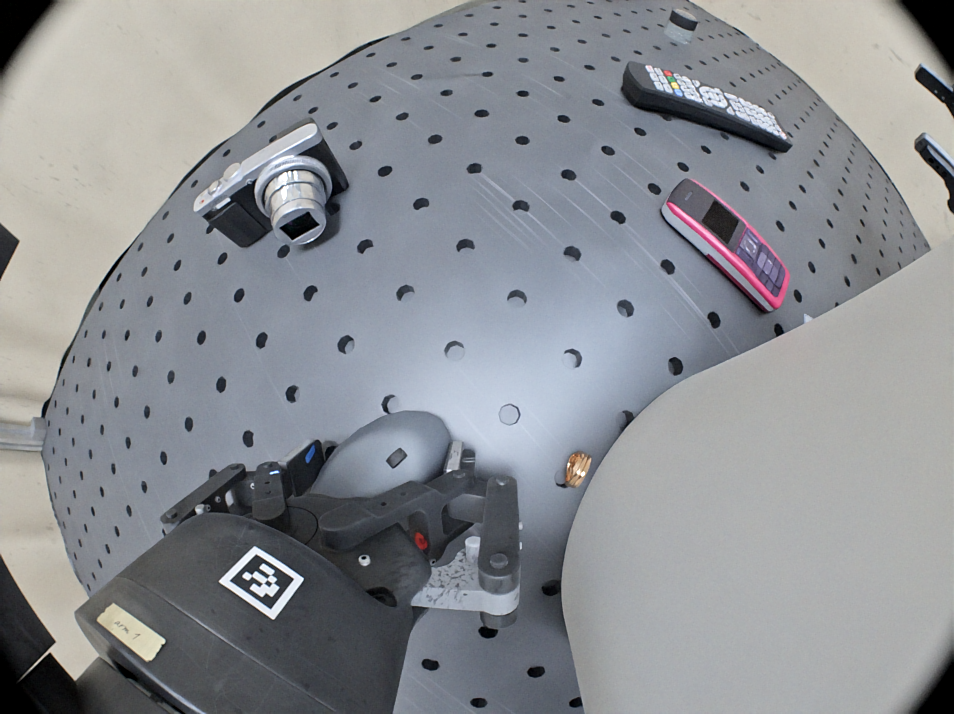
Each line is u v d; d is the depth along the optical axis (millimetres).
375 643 53
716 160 221
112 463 200
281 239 192
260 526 58
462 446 173
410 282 210
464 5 740
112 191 181
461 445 170
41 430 202
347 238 219
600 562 112
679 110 218
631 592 78
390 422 172
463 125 235
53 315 188
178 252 233
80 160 122
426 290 209
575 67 248
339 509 95
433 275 210
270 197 177
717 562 51
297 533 92
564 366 196
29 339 162
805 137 232
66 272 185
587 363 196
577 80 244
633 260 206
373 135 238
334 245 219
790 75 265
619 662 64
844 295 193
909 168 167
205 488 109
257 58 210
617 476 144
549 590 179
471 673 163
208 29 137
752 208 211
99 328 229
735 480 62
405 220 219
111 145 146
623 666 61
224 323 214
